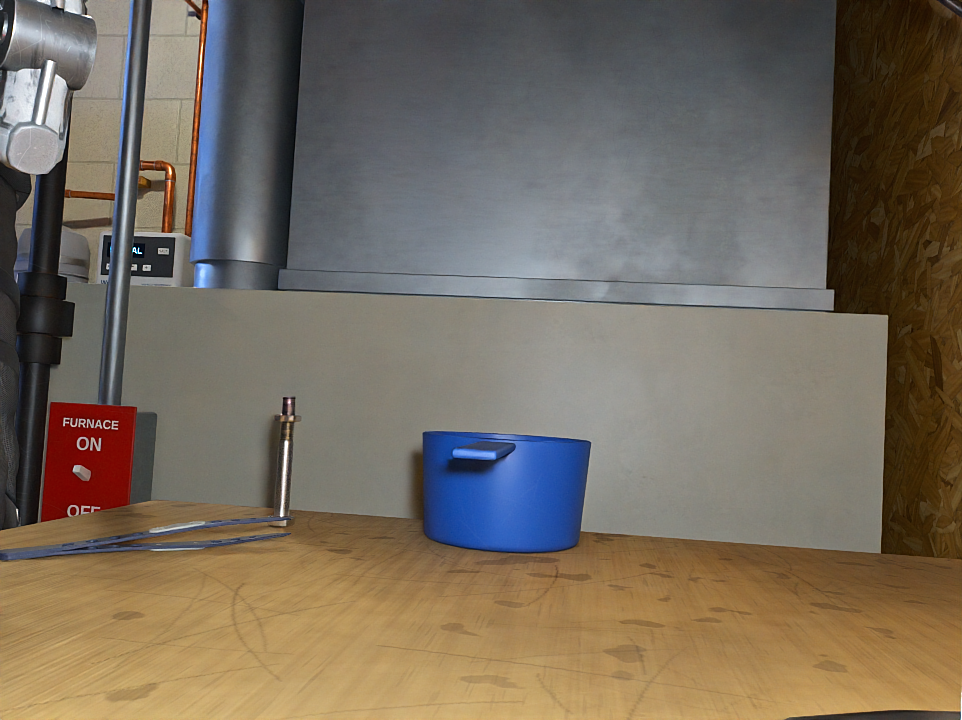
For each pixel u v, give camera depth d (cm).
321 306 73.3
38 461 66.6
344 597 30.8
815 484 67.3
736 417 68.4
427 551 41.4
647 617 30.3
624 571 39.0
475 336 71.5
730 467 68.2
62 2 13.9
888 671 25.3
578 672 23.5
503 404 70.9
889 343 78.8
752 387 68.4
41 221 66.8
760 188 71.9
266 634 25.4
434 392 71.6
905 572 43.1
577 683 22.5
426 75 76.2
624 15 74.2
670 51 73.5
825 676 24.4
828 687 23.4
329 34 77.6
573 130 74.2
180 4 270.1
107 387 72.2
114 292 72.6
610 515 69.2
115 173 269.5
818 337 68.0
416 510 71.3
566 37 74.8
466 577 35.6
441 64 76.1
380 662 23.3
